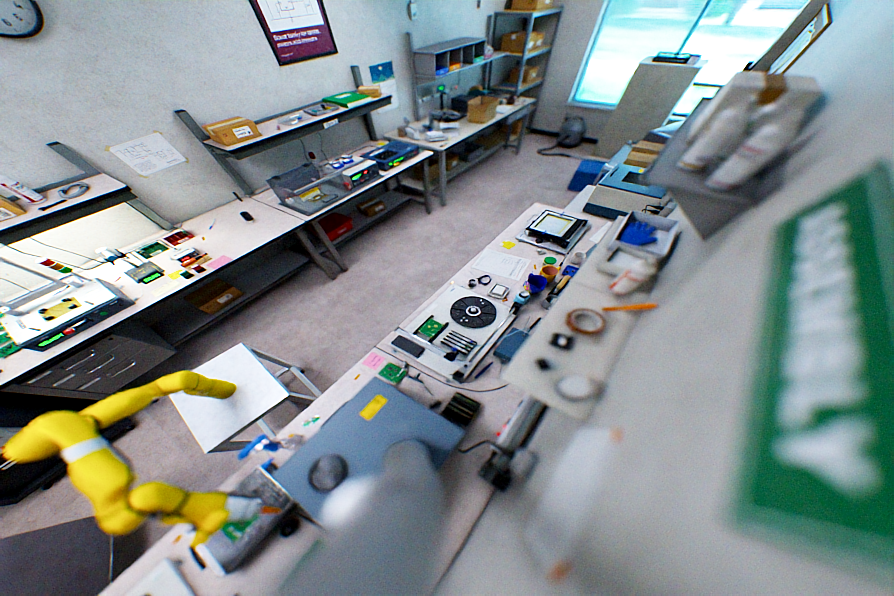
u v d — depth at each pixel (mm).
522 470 782
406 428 881
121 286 1634
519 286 1550
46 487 1676
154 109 1632
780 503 225
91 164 1571
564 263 1657
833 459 214
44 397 1581
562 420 848
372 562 155
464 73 3419
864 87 580
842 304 294
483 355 1268
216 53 1693
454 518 911
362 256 2946
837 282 317
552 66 3986
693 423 372
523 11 3150
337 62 2243
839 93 669
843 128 543
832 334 281
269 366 2157
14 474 1507
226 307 2322
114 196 1462
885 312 252
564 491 548
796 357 299
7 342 1411
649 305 784
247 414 1257
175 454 1780
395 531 201
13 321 1376
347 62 2301
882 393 215
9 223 1279
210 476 1696
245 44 1768
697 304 586
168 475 1706
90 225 1709
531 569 473
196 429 1222
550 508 552
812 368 276
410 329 1370
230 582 831
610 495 422
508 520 699
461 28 2988
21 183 1430
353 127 2691
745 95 743
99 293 1482
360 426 889
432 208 3486
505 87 3851
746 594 210
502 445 940
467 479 979
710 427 343
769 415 283
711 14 2929
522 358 788
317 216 2063
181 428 1881
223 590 821
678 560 270
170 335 2158
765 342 351
